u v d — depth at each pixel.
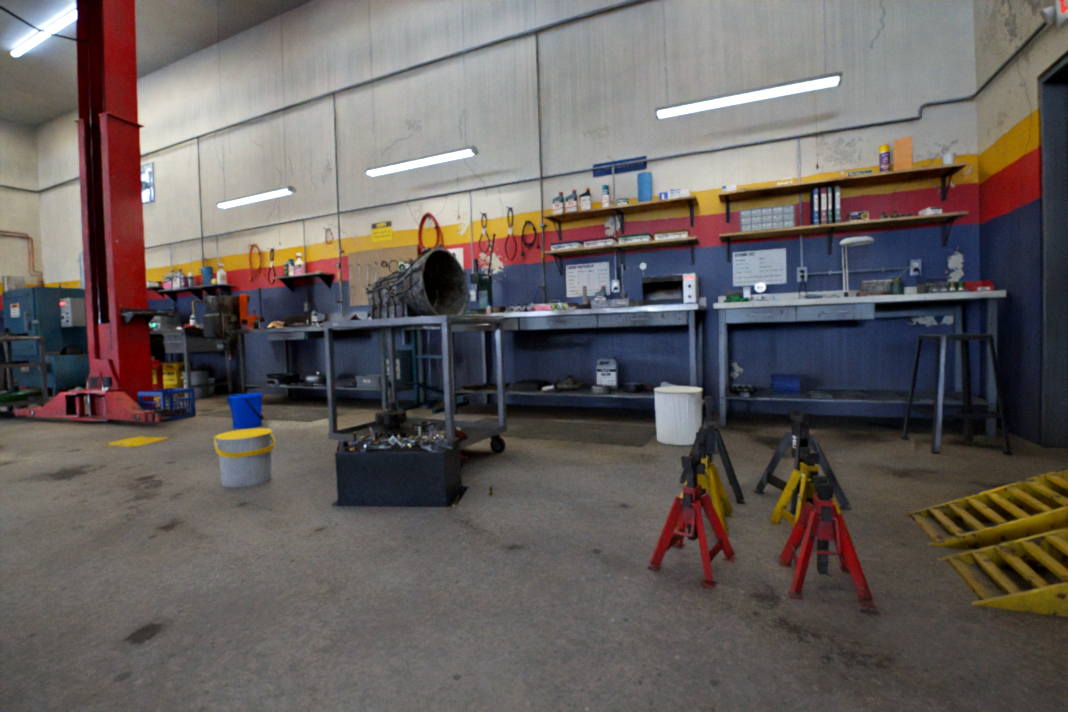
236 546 1.758
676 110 3.592
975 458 2.520
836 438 3.083
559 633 1.204
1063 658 1.015
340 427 4.014
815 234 3.831
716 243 4.136
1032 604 1.184
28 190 8.697
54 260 8.738
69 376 7.004
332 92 5.706
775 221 3.749
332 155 5.834
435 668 1.088
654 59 4.266
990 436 2.940
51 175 8.662
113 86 4.631
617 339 4.525
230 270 6.692
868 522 1.786
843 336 3.787
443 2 5.110
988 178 3.243
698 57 4.117
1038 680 0.958
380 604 1.358
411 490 2.124
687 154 4.161
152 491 2.424
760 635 1.163
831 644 1.116
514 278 4.925
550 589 1.413
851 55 3.666
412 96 5.325
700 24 4.096
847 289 3.657
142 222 4.897
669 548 1.557
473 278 4.592
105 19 4.550
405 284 2.810
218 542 1.796
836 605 1.271
